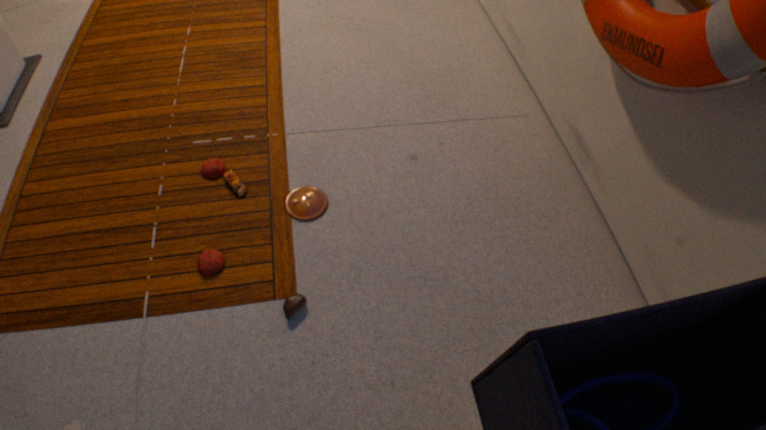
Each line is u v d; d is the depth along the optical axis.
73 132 1.182
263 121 1.261
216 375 0.850
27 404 0.764
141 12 1.560
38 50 1.402
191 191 1.097
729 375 0.451
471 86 1.439
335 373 0.875
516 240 1.100
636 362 0.517
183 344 0.878
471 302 0.991
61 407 0.774
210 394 0.828
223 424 0.799
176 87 1.319
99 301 0.908
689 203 0.862
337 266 1.014
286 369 0.871
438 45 1.560
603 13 0.861
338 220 1.088
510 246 1.088
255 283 0.971
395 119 1.315
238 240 1.029
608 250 1.110
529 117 1.377
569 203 1.186
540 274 1.050
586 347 0.427
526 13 1.420
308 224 1.073
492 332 0.955
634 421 0.475
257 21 1.558
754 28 0.532
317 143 1.231
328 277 0.996
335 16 1.616
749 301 0.420
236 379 0.850
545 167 1.256
